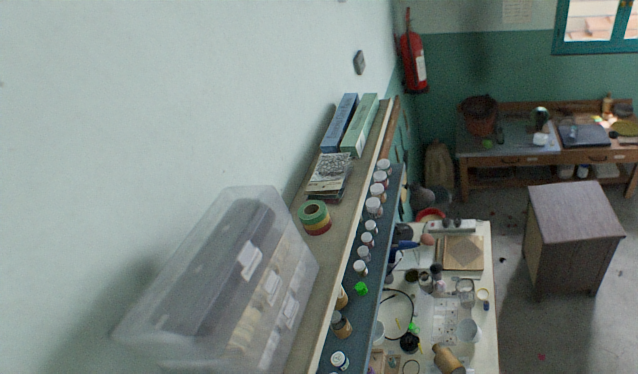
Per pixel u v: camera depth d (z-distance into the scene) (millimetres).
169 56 558
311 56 1040
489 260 1641
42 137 403
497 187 2933
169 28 561
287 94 899
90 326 442
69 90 428
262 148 786
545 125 2765
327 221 820
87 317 439
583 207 1989
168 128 550
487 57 2674
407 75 2315
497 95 2901
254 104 762
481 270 1598
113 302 466
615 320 2194
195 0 615
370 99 1173
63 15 429
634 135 2664
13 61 386
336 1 1248
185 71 586
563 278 2116
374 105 1172
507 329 2177
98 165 453
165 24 555
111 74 473
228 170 676
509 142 2646
